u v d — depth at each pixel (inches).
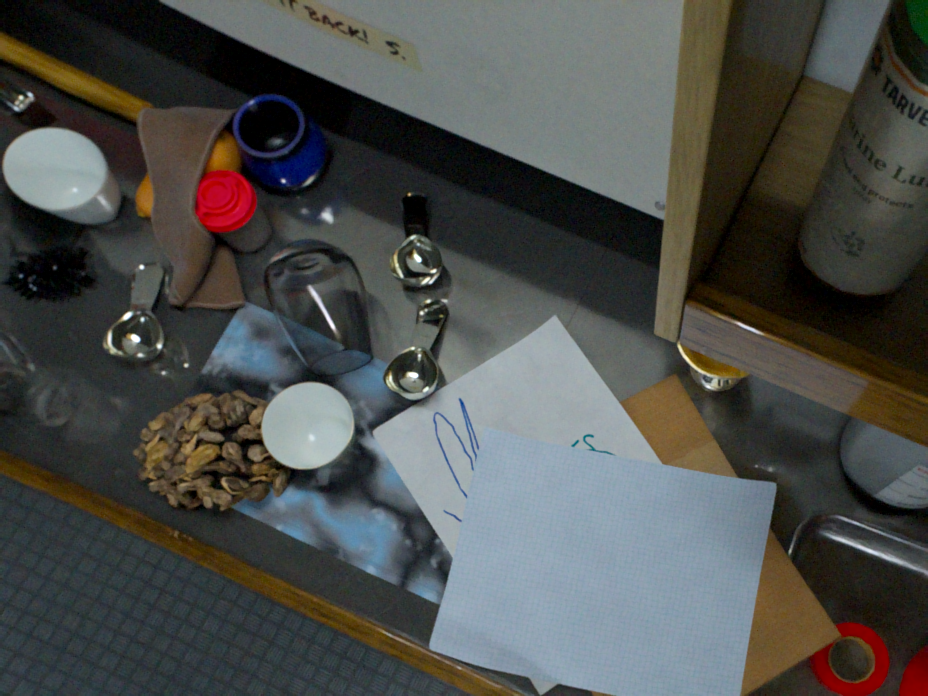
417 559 28.92
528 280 31.28
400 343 30.76
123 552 65.07
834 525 28.18
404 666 62.91
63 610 64.12
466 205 32.00
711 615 27.55
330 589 28.75
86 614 64.03
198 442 27.72
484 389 30.28
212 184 29.33
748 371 17.87
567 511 29.01
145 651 63.36
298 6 24.65
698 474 29.27
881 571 28.66
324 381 30.42
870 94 12.40
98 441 30.02
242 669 62.99
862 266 15.72
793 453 29.68
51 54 33.41
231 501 28.20
